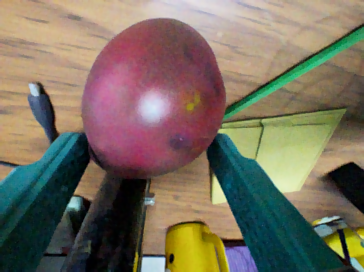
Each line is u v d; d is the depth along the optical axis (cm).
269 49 10.2
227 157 7.6
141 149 5.6
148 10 8.7
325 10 9.1
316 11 9.1
